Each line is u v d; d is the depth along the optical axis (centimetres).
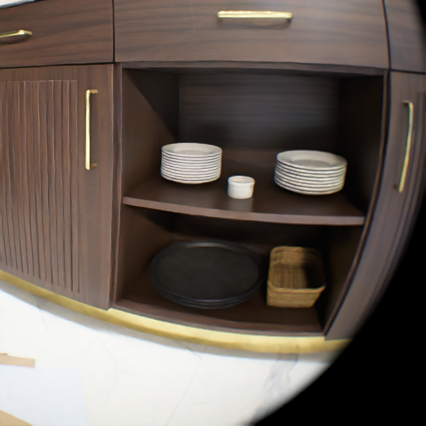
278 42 50.7
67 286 80.6
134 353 67.2
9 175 88.1
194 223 109.4
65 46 75.5
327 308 48.8
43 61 79.2
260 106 95.0
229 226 102.2
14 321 81.6
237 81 98.7
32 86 81.5
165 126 98.2
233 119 100.4
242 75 97.6
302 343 50.1
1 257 94.1
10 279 102.2
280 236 91.6
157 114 91.4
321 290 54.7
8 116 86.3
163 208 68.7
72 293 80.3
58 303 91.4
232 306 67.4
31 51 81.0
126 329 78.2
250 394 42.4
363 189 47.7
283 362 49.2
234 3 54.5
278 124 91.9
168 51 62.7
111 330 78.2
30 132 82.6
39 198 82.8
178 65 63.8
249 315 61.7
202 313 67.1
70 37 74.6
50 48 77.8
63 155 77.7
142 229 87.0
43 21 78.4
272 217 55.5
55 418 44.2
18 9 82.5
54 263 82.2
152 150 89.2
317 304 55.9
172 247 98.6
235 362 55.9
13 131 85.9
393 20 35.2
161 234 103.4
